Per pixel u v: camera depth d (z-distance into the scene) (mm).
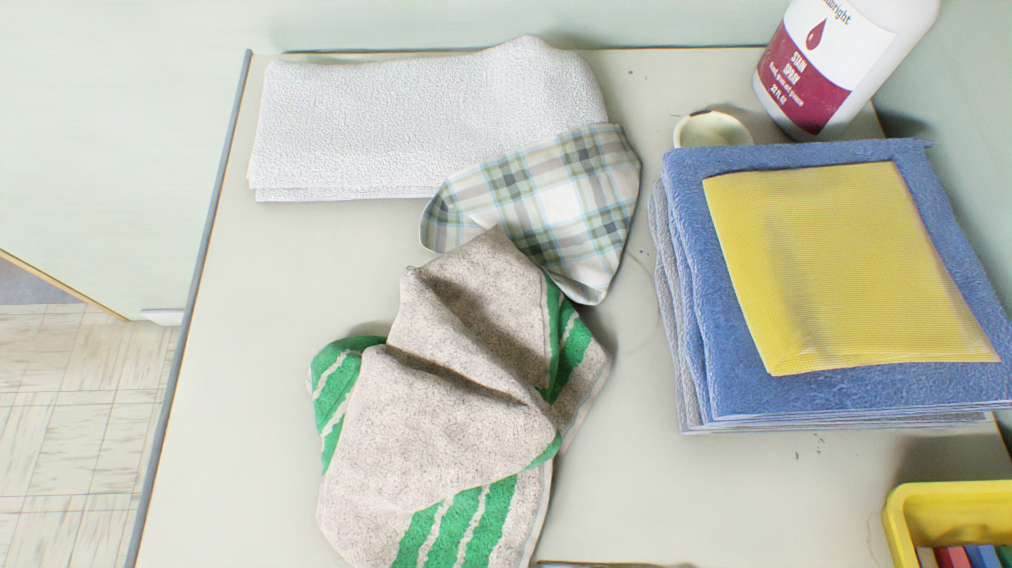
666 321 423
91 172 792
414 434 342
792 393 334
